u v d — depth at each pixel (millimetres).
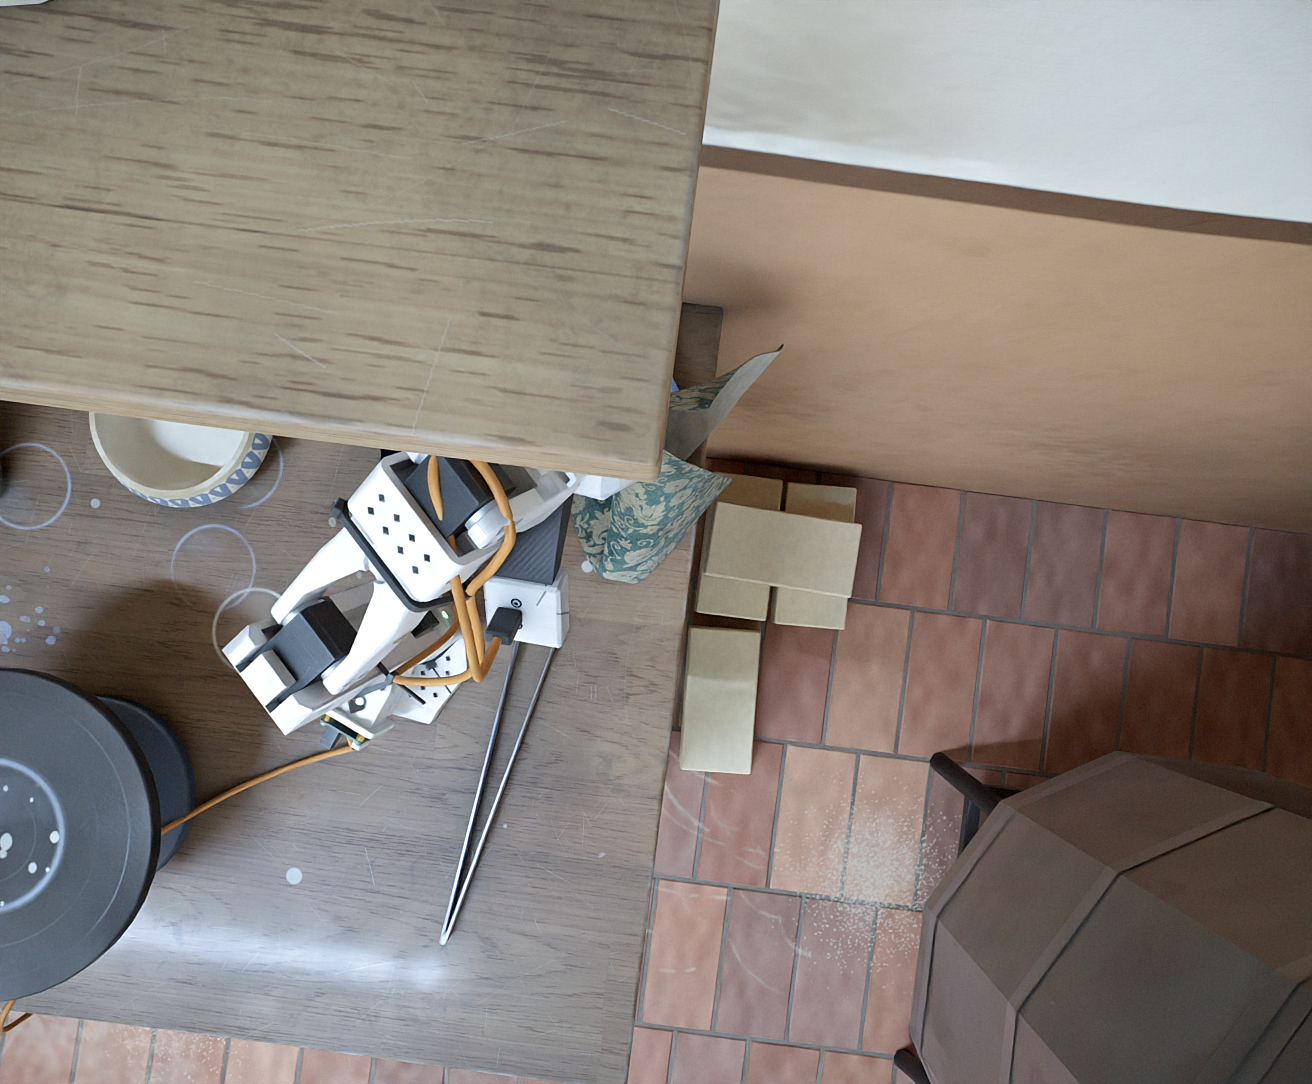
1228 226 448
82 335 150
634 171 150
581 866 660
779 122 405
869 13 323
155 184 150
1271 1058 617
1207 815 914
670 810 1415
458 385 149
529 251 150
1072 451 1031
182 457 667
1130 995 760
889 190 456
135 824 553
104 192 150
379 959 658
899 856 1410
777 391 927
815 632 1424
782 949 1407
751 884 1410
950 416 937
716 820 1414
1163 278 520
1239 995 669
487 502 340
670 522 595
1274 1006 638
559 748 663
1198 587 1425
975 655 1422
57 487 671
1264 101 346
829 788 1415
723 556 1300
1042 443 1009
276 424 153
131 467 654
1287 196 413
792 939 1407
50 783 554
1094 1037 764
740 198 488
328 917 660
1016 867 1038
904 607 1428
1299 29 306
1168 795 992
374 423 149
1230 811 903
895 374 803
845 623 1424
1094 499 1355
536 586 387
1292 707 1418
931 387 831
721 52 358
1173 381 715
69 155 151
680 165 150
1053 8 309
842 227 508
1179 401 769
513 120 151
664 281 150
